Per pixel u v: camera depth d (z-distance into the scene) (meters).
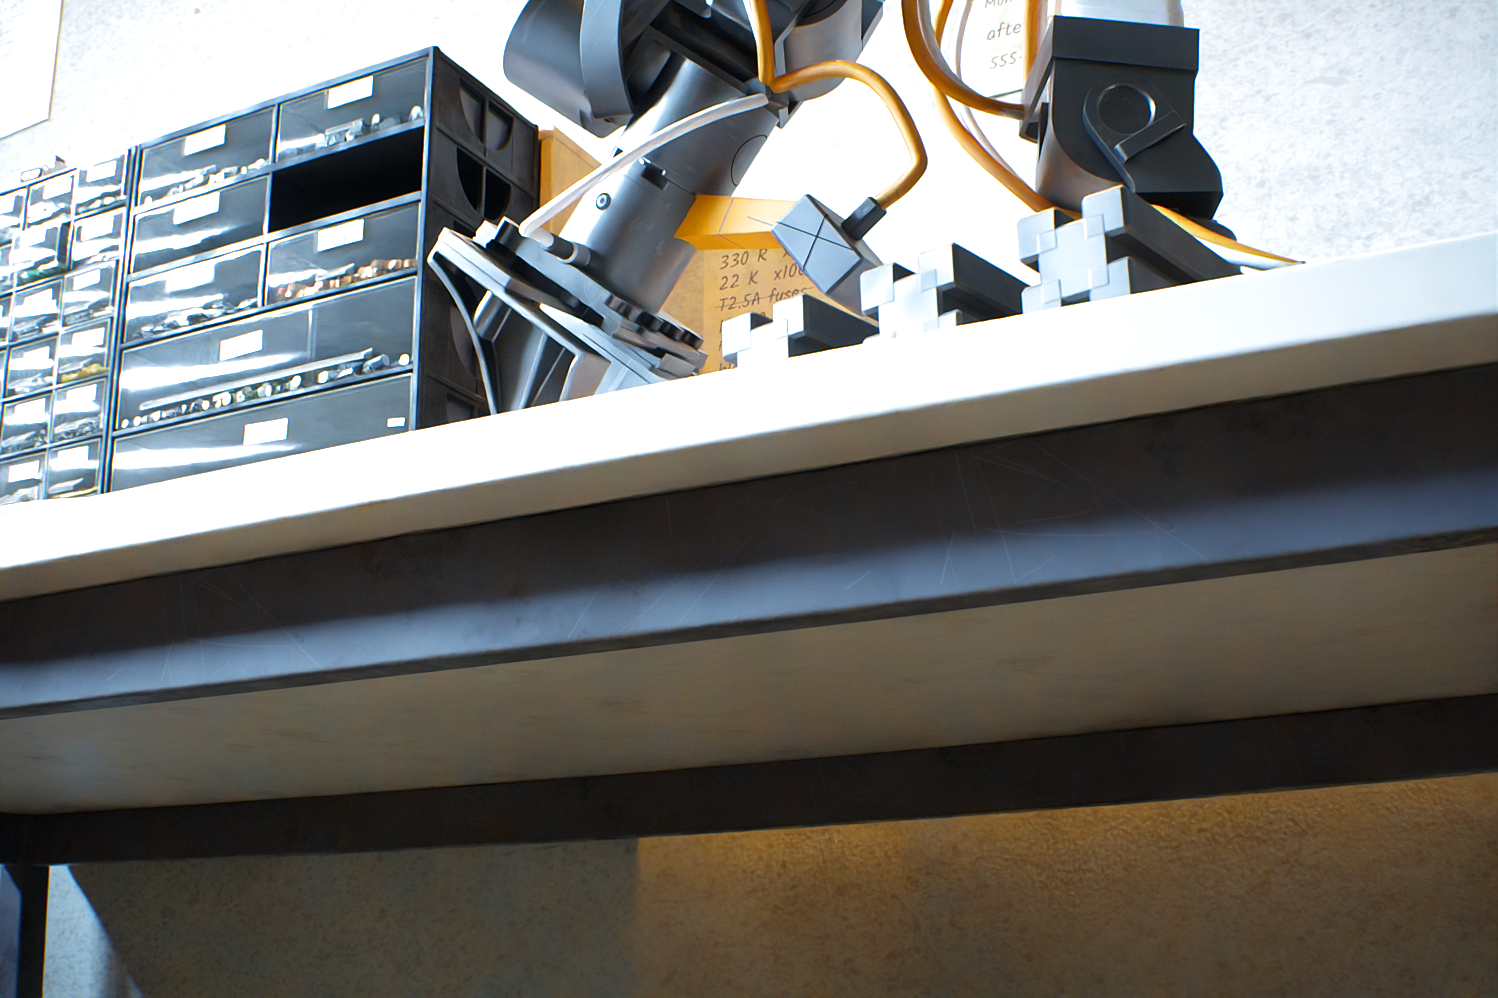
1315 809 1.162
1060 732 1.165
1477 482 0.468
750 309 1.457
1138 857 1.209
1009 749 1.190
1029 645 0.864
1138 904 1.201
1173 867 1.197
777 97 0.734
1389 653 0.913
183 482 0.640
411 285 1.255
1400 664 0.947
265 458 1.403
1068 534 0.519
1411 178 1.229
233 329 1.327
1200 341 0.476
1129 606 0.781
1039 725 1.131
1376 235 1.232
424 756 1.221
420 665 0.623
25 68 2.003
